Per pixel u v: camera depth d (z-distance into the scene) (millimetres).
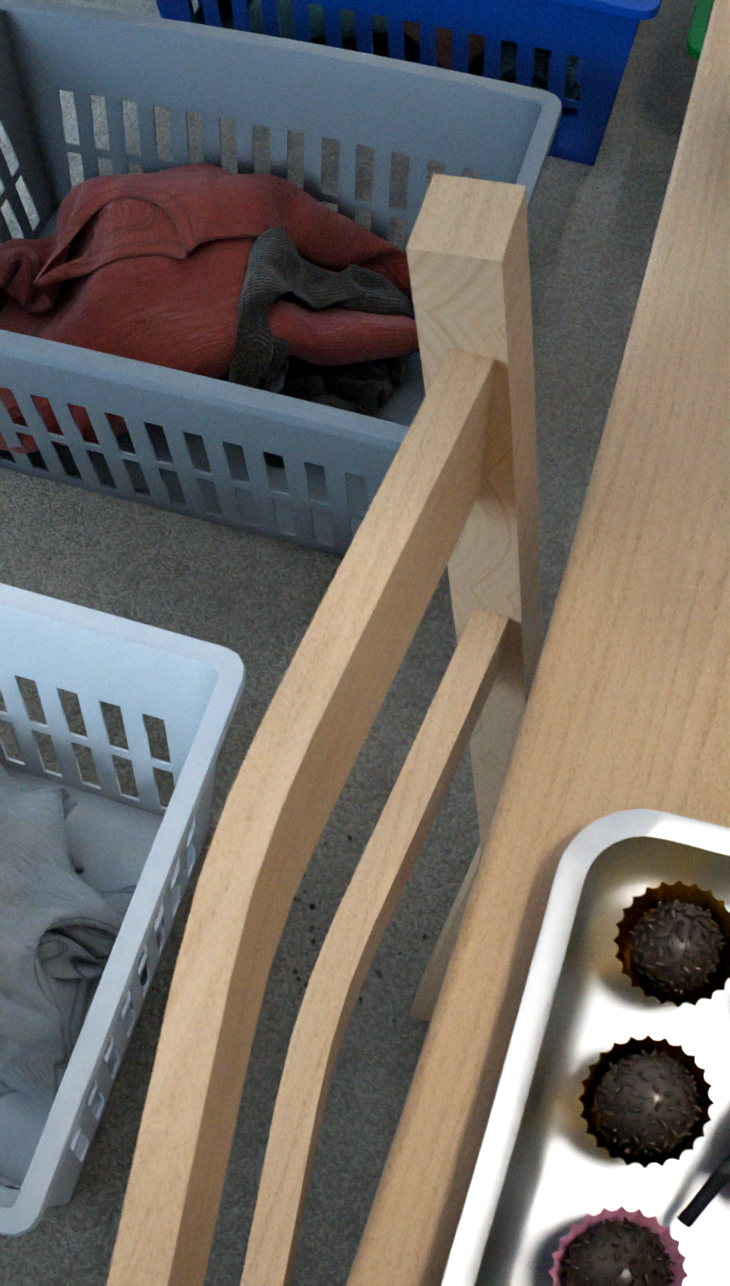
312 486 1431
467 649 580
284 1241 474
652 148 1657
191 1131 344
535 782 482
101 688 1123
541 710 494
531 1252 408
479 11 1471
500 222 422
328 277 1446
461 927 461
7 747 1309
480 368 451
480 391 449
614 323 1529
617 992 446
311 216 1447
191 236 1365
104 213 1409
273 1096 1160
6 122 1471
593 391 1487
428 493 430
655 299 578
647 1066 406
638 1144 398
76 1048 914
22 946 1098
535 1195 416
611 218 1602
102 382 1220
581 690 497
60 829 1159
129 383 1174
